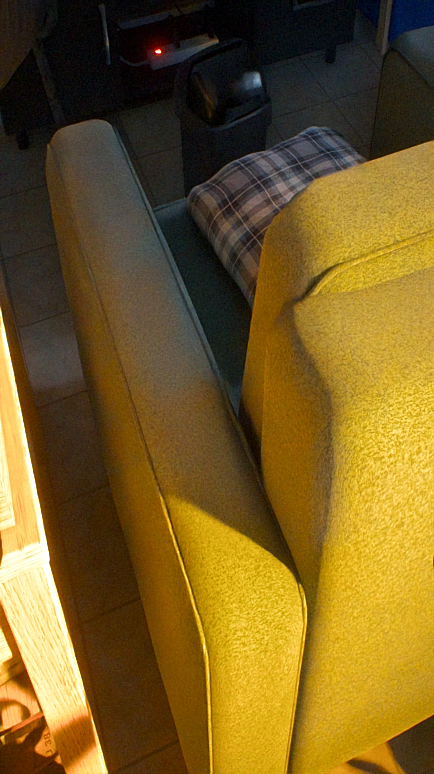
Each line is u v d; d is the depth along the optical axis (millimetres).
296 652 712
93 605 1326
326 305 609
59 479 1486
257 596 667
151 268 920
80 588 1346
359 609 707
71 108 2102
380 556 655
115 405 851
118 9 2020
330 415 555
